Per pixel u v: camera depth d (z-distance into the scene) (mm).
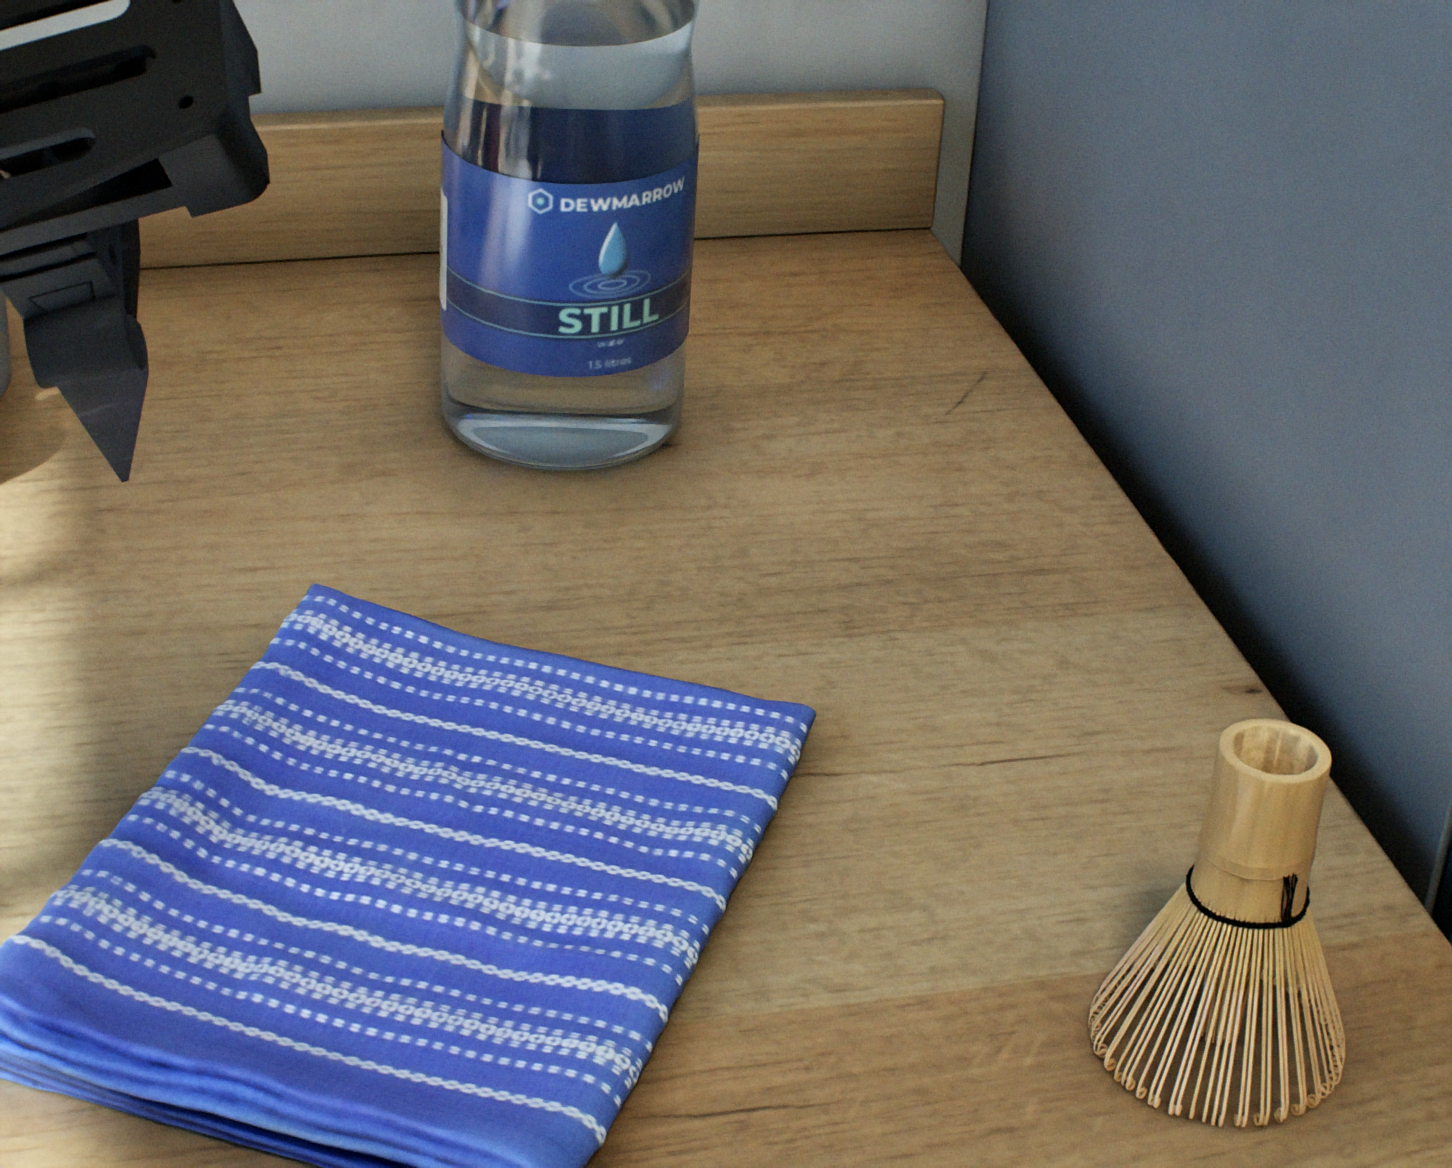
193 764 780
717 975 743
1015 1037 727
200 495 949
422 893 748
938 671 879
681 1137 687
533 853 765
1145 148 997
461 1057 690
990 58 1150
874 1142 689
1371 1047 730
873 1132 692
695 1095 701
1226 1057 724
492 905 745
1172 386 992
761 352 1068
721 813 787
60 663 854
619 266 931
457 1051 691
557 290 931
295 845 762
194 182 476
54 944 705
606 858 766
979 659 887
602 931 736
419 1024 700
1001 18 1133
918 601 915
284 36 1085
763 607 907
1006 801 820
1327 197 857
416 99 1113
